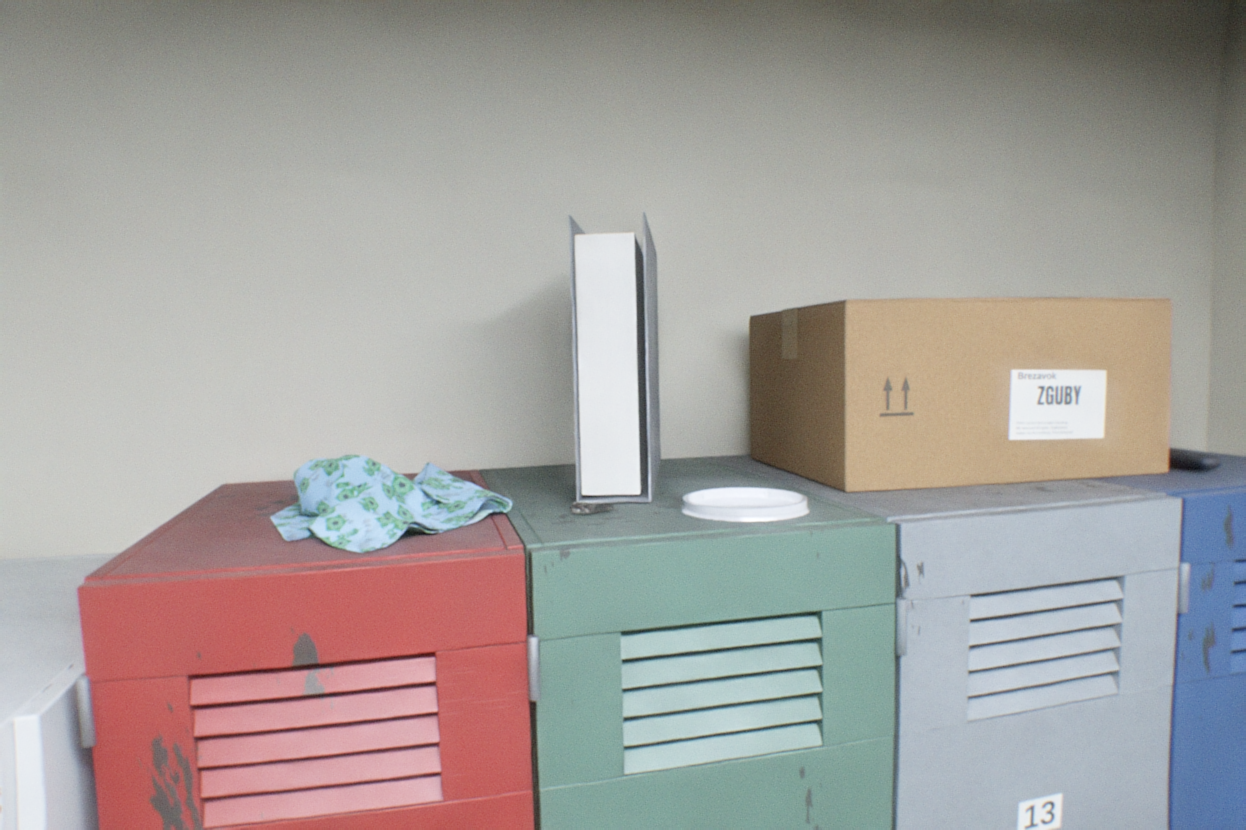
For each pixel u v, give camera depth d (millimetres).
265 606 597
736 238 1203
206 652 589
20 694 572
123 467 1030
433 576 624
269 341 1062
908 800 741
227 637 592
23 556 1008
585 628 656
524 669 647
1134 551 783
